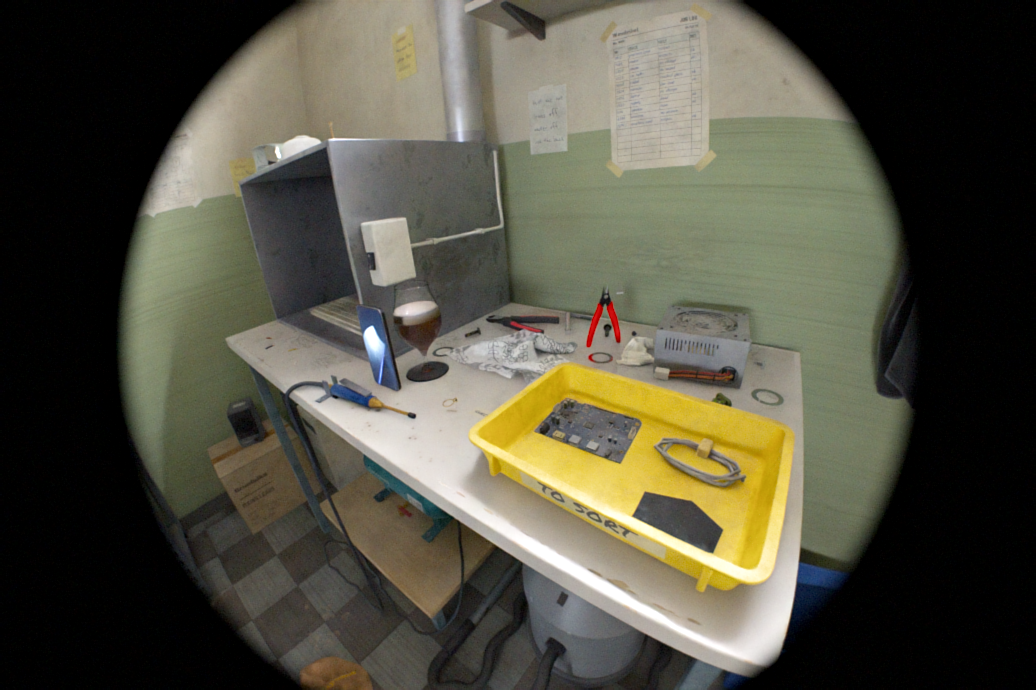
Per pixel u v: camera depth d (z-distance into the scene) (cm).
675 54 61.8
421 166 73.3
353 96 121.6
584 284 93.8
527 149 89.2
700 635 25.1
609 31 66.8
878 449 63.0
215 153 119.9
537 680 68.9
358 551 125.3
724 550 31.4
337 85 124.9
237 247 135.4
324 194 112.6
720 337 55.9
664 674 82.9
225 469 123.6
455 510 40.7
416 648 94.6
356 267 66.2
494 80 87.0
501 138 92.5
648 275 82.6
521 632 98.2
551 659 71.9
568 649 74.0
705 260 73.8
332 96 129.1
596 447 45.5
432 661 88.7
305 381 67.5
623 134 74.0
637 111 70.4
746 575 24.3
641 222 79.1
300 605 105.7
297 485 145.1
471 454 47.9
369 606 106.7
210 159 118.9
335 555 124.6
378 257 65.0
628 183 77.6
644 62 65.7
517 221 99.3
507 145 92.2
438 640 96.8
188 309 124.3
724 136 62.9
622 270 86.1
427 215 77.2
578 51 72.4
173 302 119.2
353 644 94.9
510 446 47.8
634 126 72.0
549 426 50.0
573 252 92.3
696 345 58.2
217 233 128.0
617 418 51.6
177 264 117.9
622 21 64.7
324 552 124.8
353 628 99.7
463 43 76.3
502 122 90.4
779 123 56.4
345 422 56.5
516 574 114.3
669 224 75.6
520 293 108.2
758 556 26.2
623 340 78.0
